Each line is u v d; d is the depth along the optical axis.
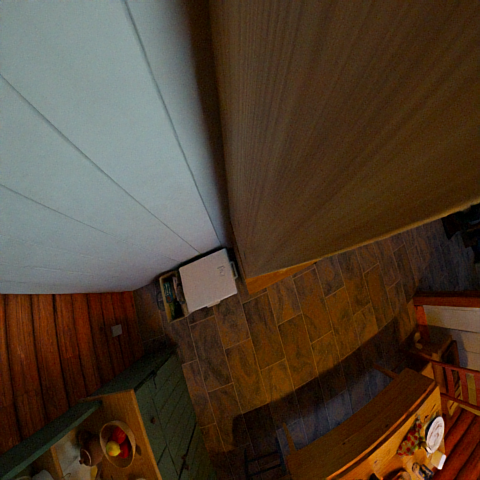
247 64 0.119
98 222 0.461
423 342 1.397
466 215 1.572
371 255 1.703
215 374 1.515
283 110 0.092
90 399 0.698
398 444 0.705
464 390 0.731
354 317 1.584
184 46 0.200
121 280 1.147
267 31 0.077
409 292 1.603
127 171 0.358
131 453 0.619
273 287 1.666
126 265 0.914
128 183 0.392
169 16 0.160
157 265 1.192
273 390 1.475
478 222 1.605
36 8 0.081
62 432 0.433
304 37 0.054
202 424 1.415
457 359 0.996
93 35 0.135
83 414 0.565
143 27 0.158
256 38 0.091
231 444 1.371
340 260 1.702
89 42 0.139
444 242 1.707
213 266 1.369
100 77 0.179
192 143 0.379
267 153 0.139
